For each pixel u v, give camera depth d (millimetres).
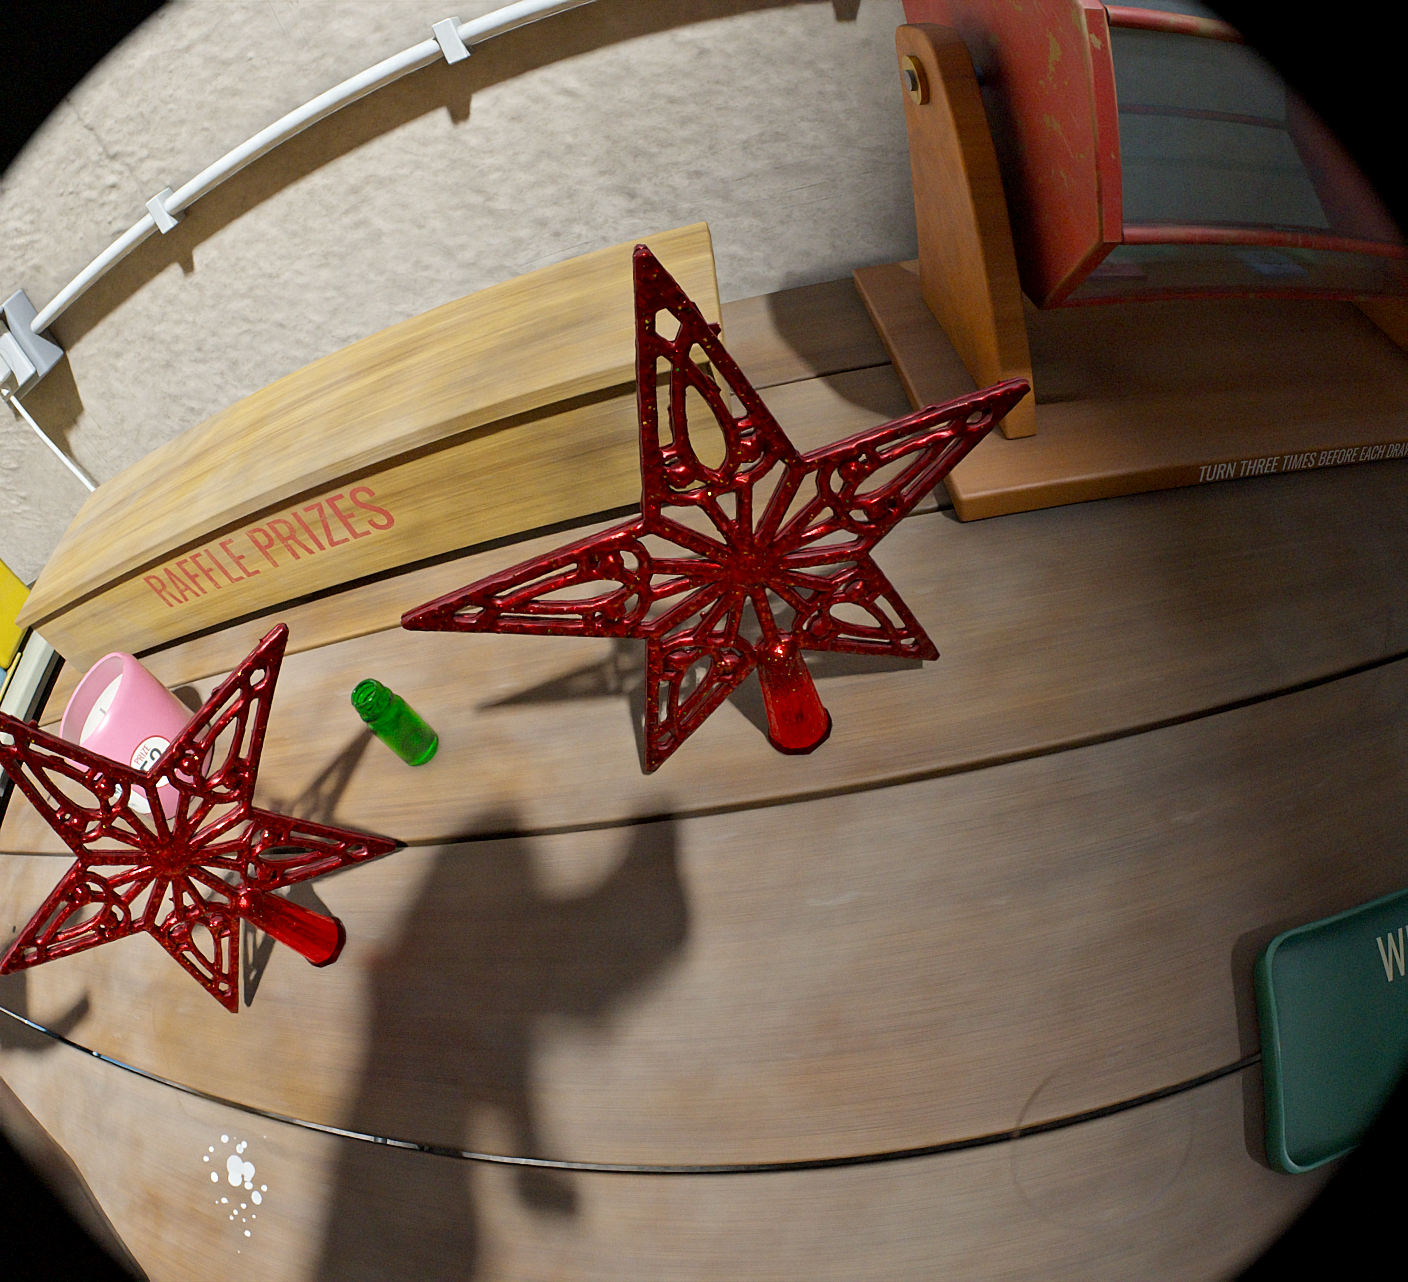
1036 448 330
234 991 262
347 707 383
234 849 240
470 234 543
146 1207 218
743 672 258
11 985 330
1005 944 224
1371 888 176
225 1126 245
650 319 156
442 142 470
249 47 359
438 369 378
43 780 171
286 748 379
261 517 385
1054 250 264
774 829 276
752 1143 207
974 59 248
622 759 314
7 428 610
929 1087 202
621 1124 221
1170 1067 176
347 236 528
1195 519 299
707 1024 237
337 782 353
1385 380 287
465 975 271
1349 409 284
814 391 433
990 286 291
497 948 276
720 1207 194
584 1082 234
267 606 448
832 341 464
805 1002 233
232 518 377
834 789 281
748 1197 195
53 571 457
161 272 514
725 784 293
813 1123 206
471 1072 245
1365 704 216
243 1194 222
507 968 269
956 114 242
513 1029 253
